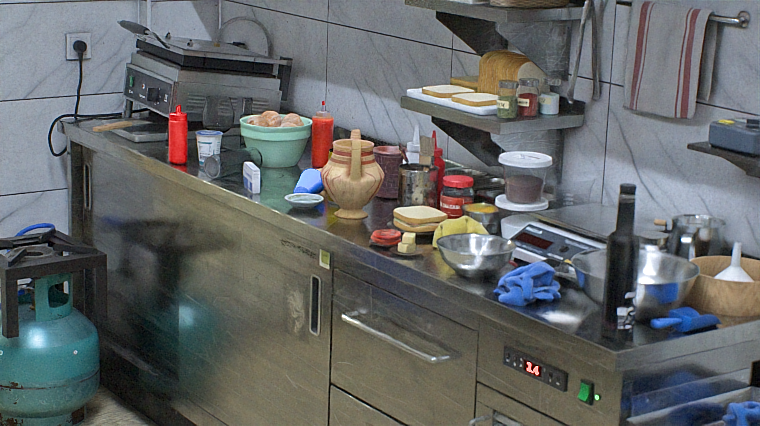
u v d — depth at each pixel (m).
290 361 3.781
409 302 3.327
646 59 3.328
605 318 2.811
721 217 3.283
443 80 4.041
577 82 3.612
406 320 3.343
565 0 3.521
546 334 2.907
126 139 4.466
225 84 4.486
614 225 3.292
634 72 3.370
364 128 4.373
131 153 4.319
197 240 4.119
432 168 3.681
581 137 3.621
